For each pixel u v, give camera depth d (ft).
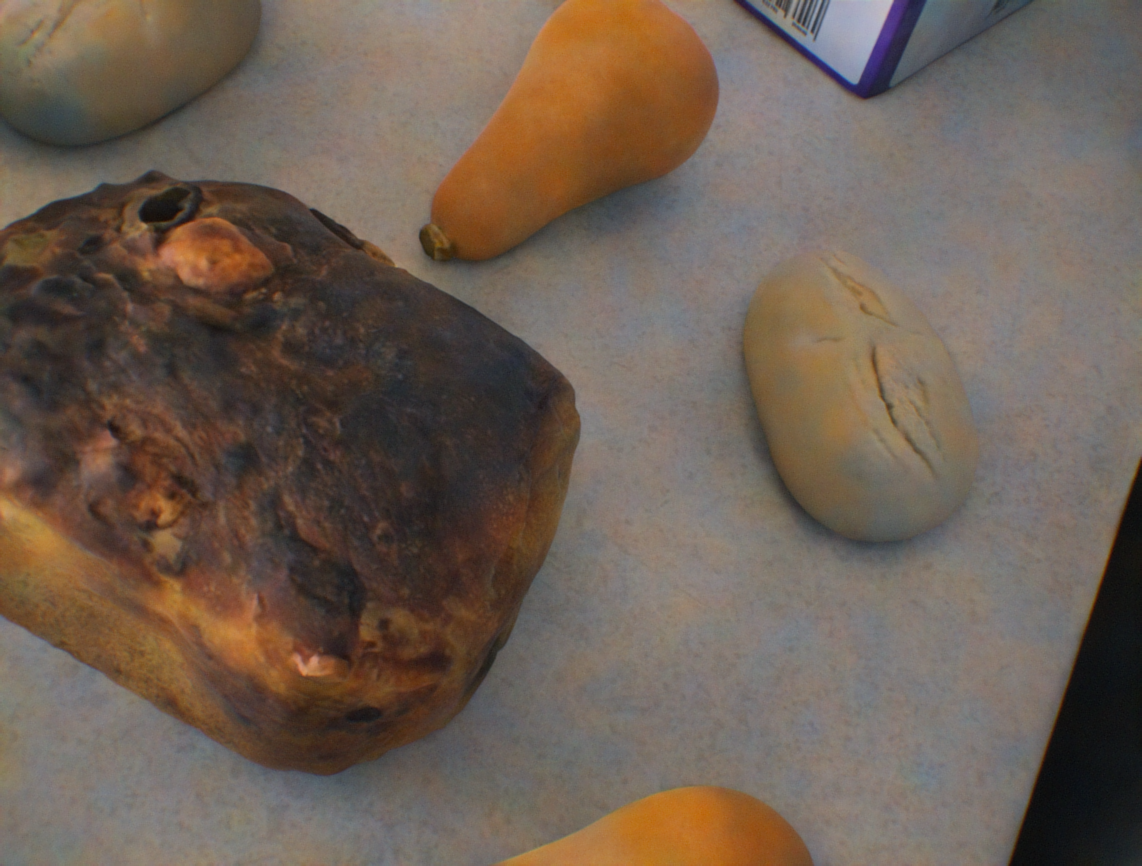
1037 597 1.565
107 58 1.625
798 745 1.422
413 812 1.323
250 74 1.817
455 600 1.183
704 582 1.509
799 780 1.402
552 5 1.984
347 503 1.147
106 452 1.134
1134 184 1.969
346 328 1.219
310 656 1.126
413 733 1.278
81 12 1.620
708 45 1.989
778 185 1.857
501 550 1.217
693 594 1.499
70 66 1.610
